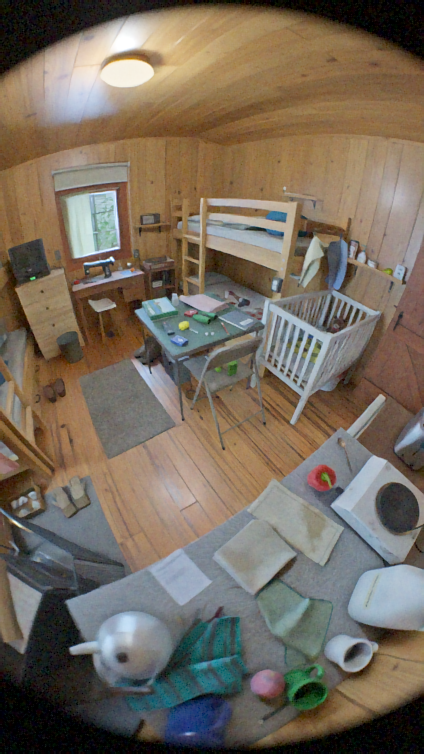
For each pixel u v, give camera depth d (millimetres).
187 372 2080
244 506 1348
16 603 343
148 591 369
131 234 2411
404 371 1626
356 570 405
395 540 401
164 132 1576
